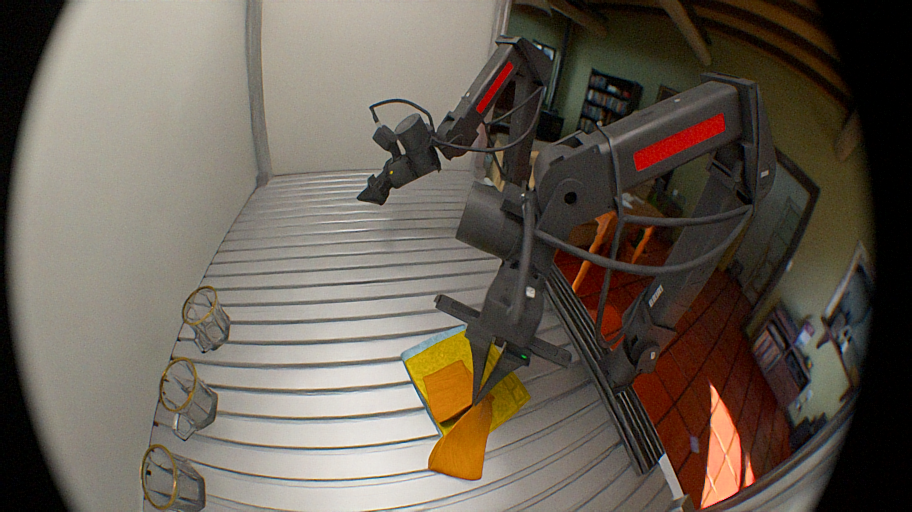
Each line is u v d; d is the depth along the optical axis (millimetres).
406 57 686
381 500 222
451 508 226
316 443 257
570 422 318
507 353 237
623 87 3331
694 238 193
